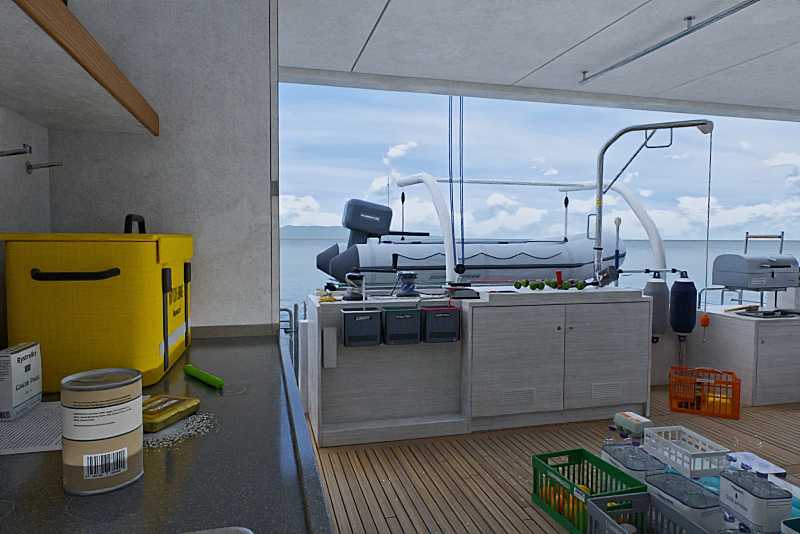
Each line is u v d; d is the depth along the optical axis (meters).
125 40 1.263
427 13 2.193
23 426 0.707
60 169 1.242
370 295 3.457
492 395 3.183
